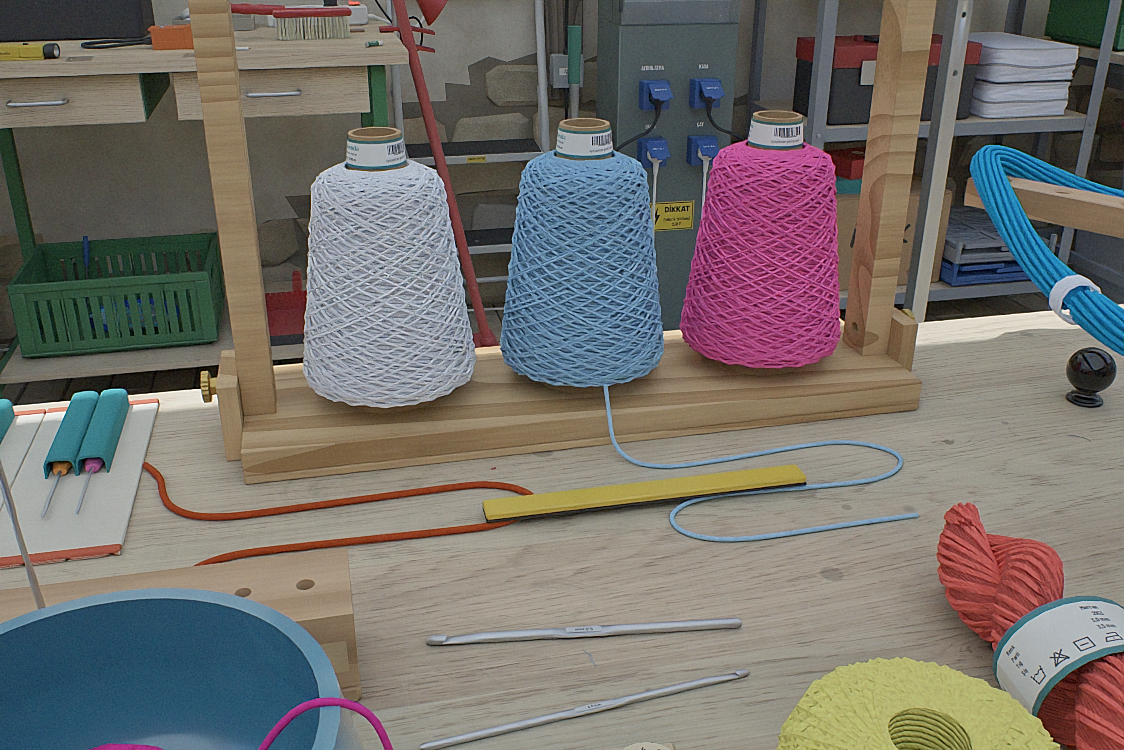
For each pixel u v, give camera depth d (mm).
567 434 655
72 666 370
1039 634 419
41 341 2196
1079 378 709
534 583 531
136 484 613
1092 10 2749
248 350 634
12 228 2612
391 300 611
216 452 655
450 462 644
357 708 316
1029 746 337
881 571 541
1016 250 675
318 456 621
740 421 682
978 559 485
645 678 466
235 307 621
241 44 2110
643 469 637
